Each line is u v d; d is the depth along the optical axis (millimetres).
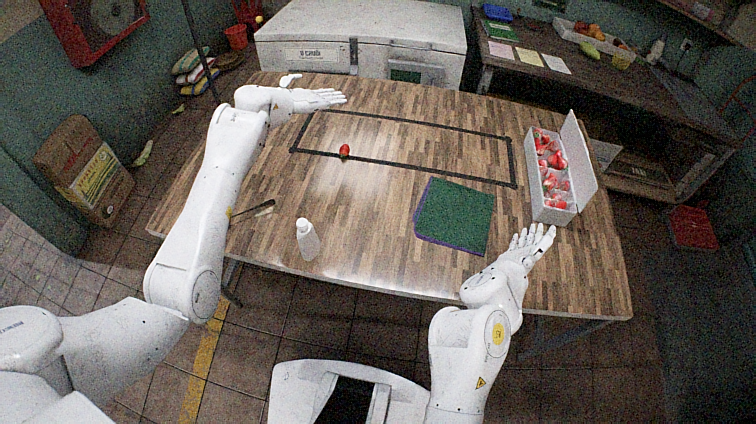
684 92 1215
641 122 1823
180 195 811
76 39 1044
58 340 154
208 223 414
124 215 1617
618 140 1477
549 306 656
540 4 1396
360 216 788
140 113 1892
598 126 1605
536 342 1094
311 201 810
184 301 346
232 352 1228
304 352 1257
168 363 1157
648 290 1413
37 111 1026
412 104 1058
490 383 356
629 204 1781
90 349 187
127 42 1562
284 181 847
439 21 1290
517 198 836
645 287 1426
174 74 2123
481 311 379
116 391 210
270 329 1307
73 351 166
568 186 783
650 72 1279
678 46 1275
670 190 1586
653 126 1812
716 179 1669
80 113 1340
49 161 1033
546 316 1360
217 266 424
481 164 904
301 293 1415
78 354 171
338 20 1263
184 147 1964
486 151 937
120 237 1524
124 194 1642
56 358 146
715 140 1079
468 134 979
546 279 696
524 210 813
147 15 1487
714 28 933
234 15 2770
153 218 762
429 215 785
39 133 1069
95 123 1482
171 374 1130
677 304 1323
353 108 1036
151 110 2005
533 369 1217
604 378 1157
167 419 1005
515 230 775
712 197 1604
